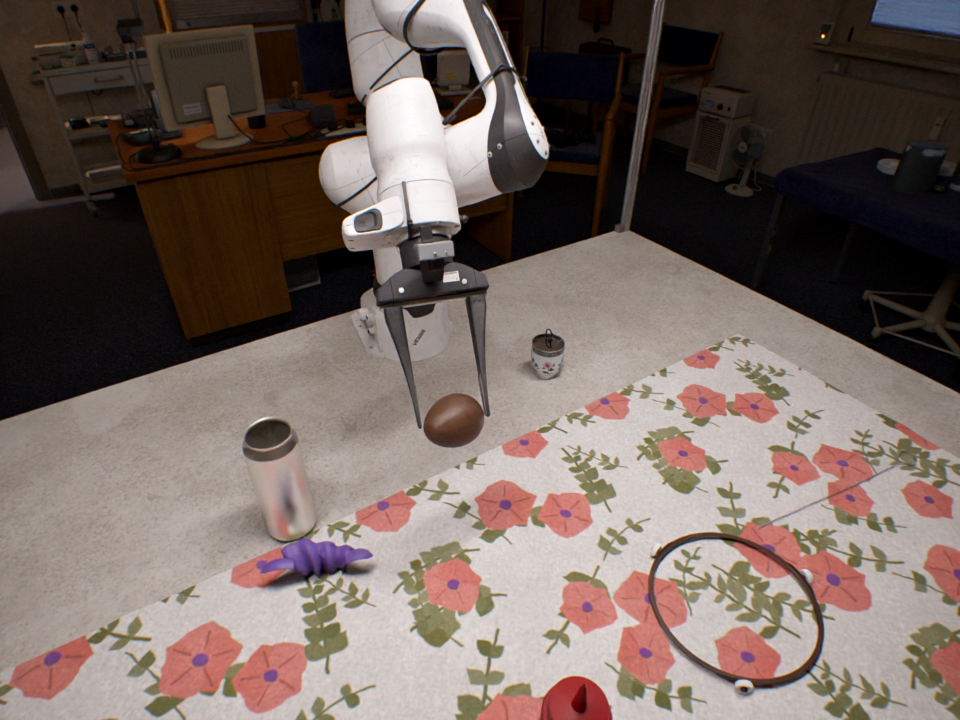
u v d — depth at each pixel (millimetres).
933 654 653
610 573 746
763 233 3339
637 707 615
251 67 2146
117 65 3238
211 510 829
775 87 3711
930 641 666
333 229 2466
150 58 1928
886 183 2145
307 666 650
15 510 825
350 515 819
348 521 811
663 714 609
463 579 738
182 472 886
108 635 674
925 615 693
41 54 3134
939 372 2297
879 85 3113
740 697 622
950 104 2878
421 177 636
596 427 963
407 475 884
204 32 1988
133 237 3297
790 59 3575
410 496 846
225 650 664
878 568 747
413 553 770
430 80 2931
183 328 2339
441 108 2573
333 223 2452
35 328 2549
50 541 784
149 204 2048
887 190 2086
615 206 3645
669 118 4448
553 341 1039
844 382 1062
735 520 811
